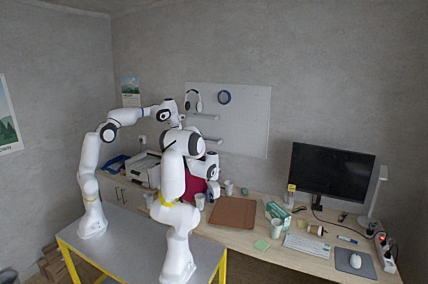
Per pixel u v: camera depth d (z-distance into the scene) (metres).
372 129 1.338
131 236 1.299
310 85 1.461
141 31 1.994
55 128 1.802
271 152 1.737
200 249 1.227
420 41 1.084
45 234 1.796
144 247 1.220
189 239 1.303
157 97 2.120
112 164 2.384
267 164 1.782
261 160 1.797
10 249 1.549
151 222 1.440
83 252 1.135
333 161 1.294
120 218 1.458
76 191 2.080
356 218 1.455
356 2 1.176
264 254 1.208
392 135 1.284
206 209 1.630
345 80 1.341
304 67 1.445
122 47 2.164
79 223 1.277
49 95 1.707
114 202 2.230
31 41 1.505
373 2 1.135
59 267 1.679
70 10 1.720
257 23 1.503
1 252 1.499
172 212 0.962
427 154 1.211
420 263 1.199
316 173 1.361
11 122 1.464
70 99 1.902
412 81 1.152
